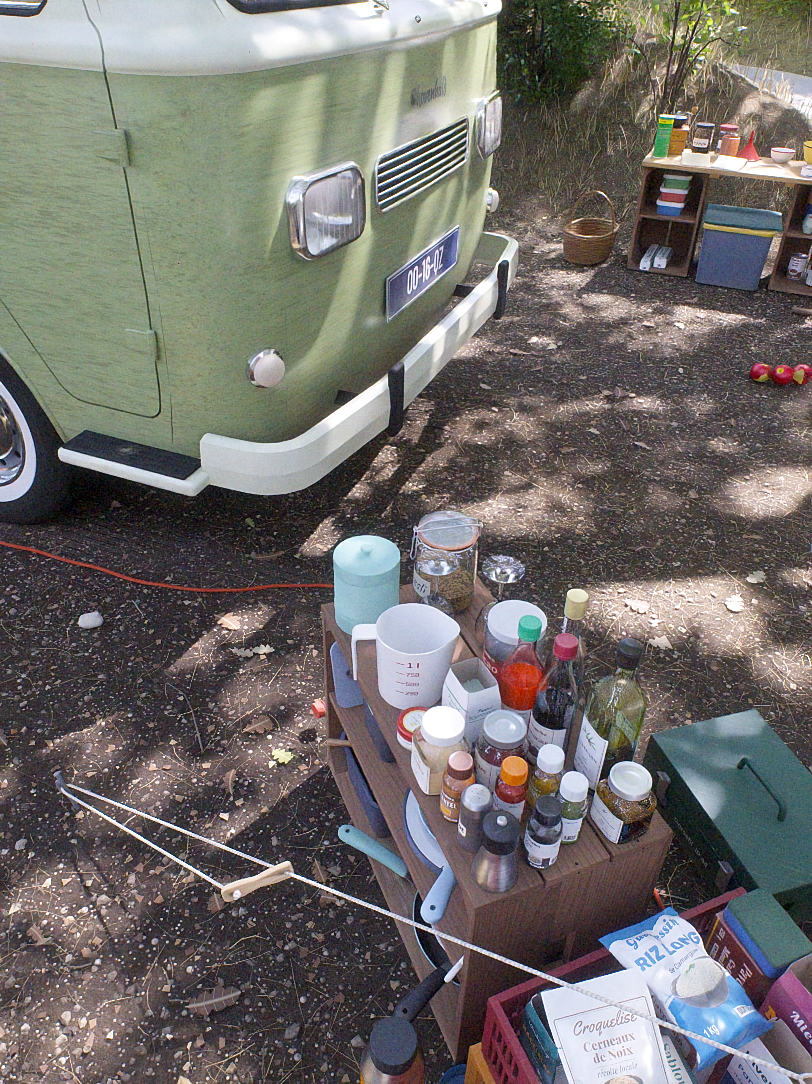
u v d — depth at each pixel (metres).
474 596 1.553
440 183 2.301
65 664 1.984
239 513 2.502
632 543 2.432
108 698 1.902
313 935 1.470
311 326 1.889
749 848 1.469
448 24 2.123
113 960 1.426
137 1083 1.278
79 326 1.798
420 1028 1.350
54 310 1.800
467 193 2.563
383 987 1.400
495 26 2.574
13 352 1.919
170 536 2.401
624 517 2.536
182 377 1.770
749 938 1.102
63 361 1.873
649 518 2.537
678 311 3.929
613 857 1.129
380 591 1.402
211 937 1.462
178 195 1.556
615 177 5.063
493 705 1.219
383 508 2.537
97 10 1.424
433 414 3.042
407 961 1.436
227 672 1.975
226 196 1.576
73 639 2.054
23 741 1.798
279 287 1.739
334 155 1.779
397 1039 1.062
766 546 2.437
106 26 1.430
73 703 1.886
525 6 5.026
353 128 1.818
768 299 4.076
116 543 2.368
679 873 1.579
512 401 3.136
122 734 1.819
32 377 1.942
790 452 2.883
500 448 2.854
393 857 1.497
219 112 1.504
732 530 2.498
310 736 1.827
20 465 2.256
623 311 3.911
